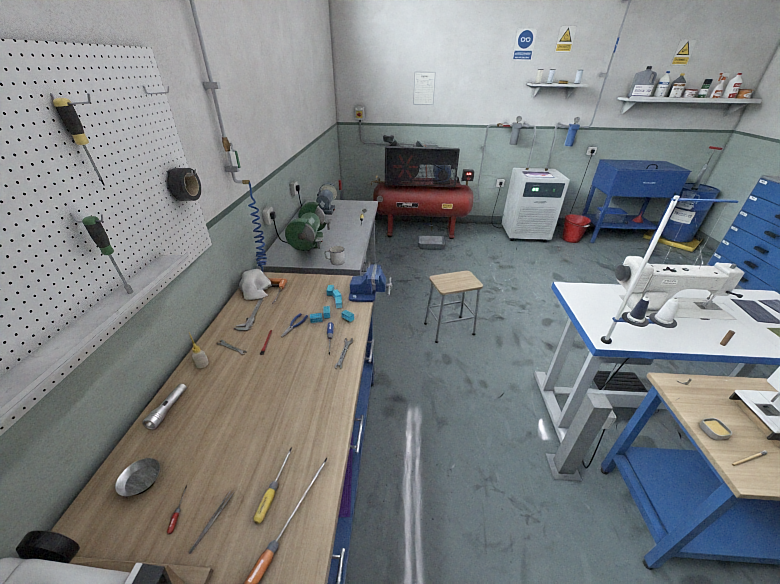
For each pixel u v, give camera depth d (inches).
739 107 140.71
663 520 56.66
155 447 40.48
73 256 34.27
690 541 50.89
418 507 65.23
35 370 29.08
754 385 55.40
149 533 33.13
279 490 36.57
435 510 64.82
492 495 67.18
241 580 30.21
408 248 155.98
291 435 41.96
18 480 30.99
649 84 136.59
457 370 94.39
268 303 64.72
